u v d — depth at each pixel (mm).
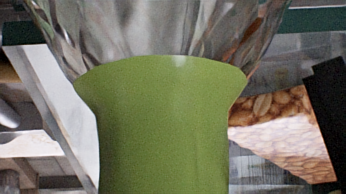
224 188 205
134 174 198
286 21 303
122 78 203
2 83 859
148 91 203
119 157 201
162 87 202
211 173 201
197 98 205
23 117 907
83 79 211
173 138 200
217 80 207
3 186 4320
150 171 197
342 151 118
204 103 206
